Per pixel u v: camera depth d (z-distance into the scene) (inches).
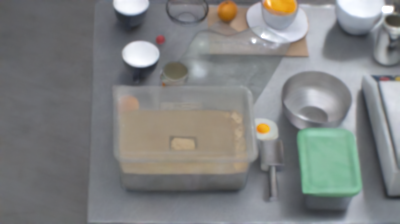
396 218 90.32
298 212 90.18
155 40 103.09
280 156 93.33
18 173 131.64
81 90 141.68
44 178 131.38
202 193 90.95
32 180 131.05
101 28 103.78
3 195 129.20
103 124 95.50
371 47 104.31
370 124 97.43
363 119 97.80
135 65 97.38
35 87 141.55
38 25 149.56
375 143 95.91
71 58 145.56
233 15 104.20
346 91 96.67
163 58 101.51
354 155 90.70
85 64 144.95
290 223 89.44
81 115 138.71
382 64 102.81
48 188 130.38
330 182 88.77
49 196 129.56
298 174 92.97
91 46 147.34
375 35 105.52
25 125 136.97
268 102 98.50
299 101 98.22
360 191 92.09
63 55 145.86
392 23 101.92
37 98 140.25
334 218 89.96
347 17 103.00
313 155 90.65
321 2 156.40
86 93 141.37
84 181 131.46
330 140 91.90
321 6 107.88
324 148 91.25
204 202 90.32
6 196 129.13
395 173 89.25
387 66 102.67
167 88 93.70
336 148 91.32
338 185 88.60
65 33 148.78
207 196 90.77
